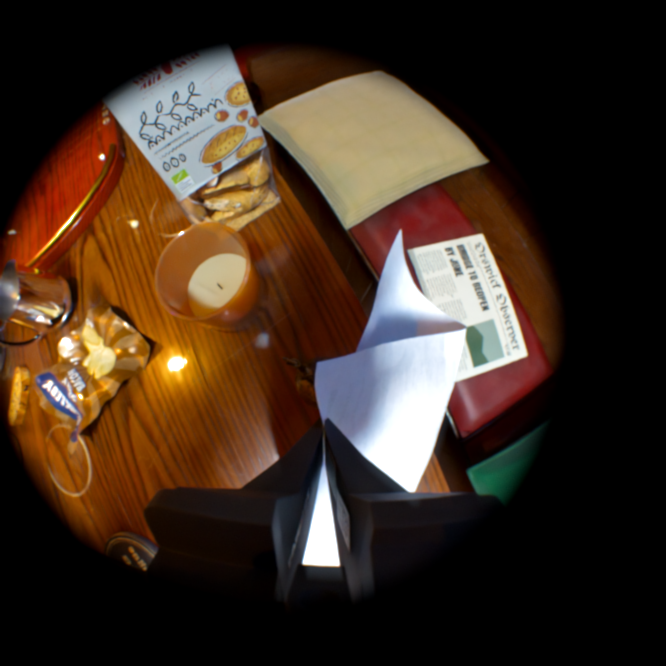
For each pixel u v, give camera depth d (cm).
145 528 22.2
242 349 23.7
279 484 6.6
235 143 16.6
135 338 25.2
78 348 26.1
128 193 30.0
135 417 24.3
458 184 55.4
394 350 13.7
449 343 15.8
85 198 27.7
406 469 15.2
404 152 42.1
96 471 24.1
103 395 22.8
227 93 13.4
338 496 7.1
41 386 23.8
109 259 28.4
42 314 23.6
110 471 23.8
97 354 25.3
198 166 16.7
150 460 23.3
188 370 24.2
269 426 22.1
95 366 24.6
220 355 23.9
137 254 27.7
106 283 27.8
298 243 24.5
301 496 6.5
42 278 23.4
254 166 20.2
